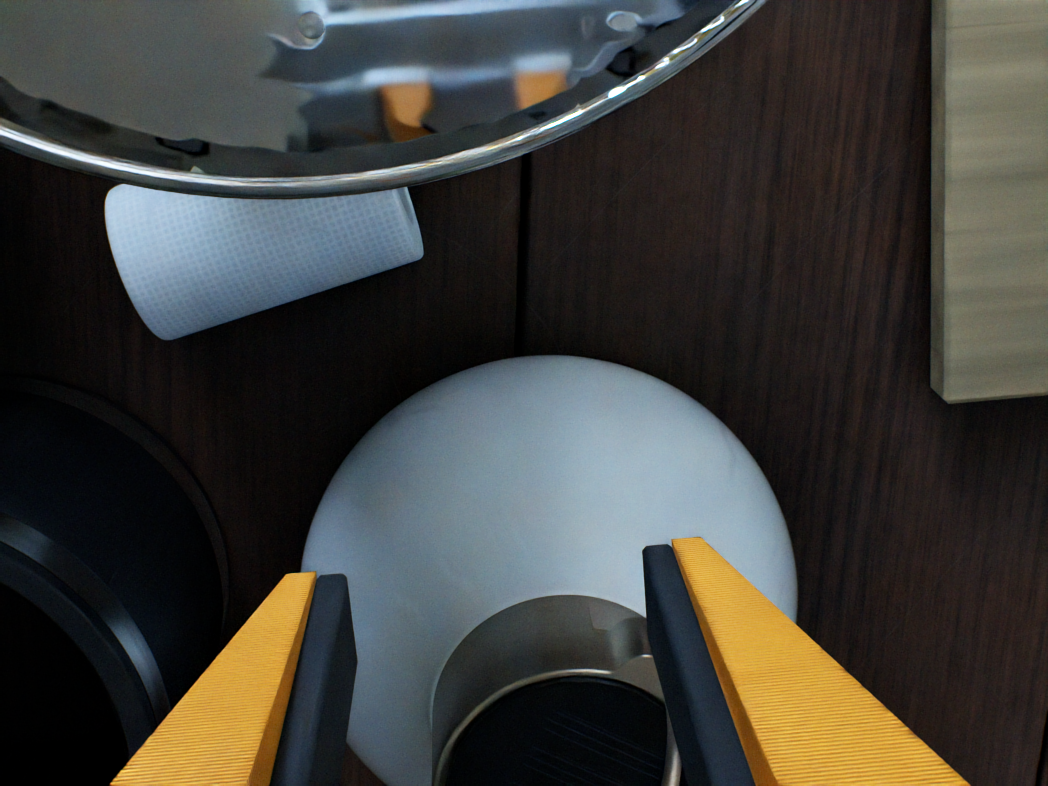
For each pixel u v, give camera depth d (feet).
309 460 1.458
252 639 0.280
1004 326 1.394
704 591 0.285
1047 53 1.320
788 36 1.358
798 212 1.407
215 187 0.641
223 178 0.642
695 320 1.434
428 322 1.422
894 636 1.546
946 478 1.495
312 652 0.282
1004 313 1.391
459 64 0.677
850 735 0.220
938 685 1.565
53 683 1.518
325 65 0.674
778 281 1.427
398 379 1.438
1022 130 1.340
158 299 1.260
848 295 1.434
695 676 0.261
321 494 1.470
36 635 1.501
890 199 1.408
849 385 1.461
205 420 1.441
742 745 0.239
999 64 1.321
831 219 1.411
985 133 1.339
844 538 1.510
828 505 1.498
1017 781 1.605
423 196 1.386
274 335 1.419
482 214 1.394
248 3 0.665
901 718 1.575
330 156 0.687
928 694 1.568
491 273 1.411
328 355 1.428
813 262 1.423
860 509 1.501
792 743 0.219
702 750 0.239
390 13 0.669
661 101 1.371
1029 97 1.331
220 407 1.438
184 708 0.250
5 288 1.394
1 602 1.488
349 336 1.423
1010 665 1.562
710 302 1.430
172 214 1.247
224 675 0.263
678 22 0.676
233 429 1.445
